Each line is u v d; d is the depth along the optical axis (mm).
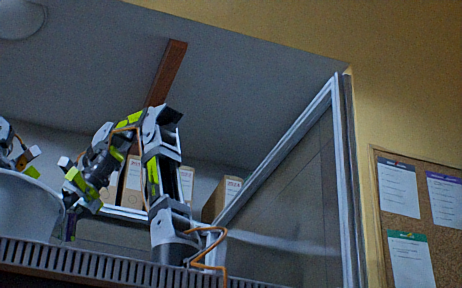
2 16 2243
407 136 2338
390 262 2006
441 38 2712
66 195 1563
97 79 2666
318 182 1507
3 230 1323
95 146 1675
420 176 2241
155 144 1410
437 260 2073
